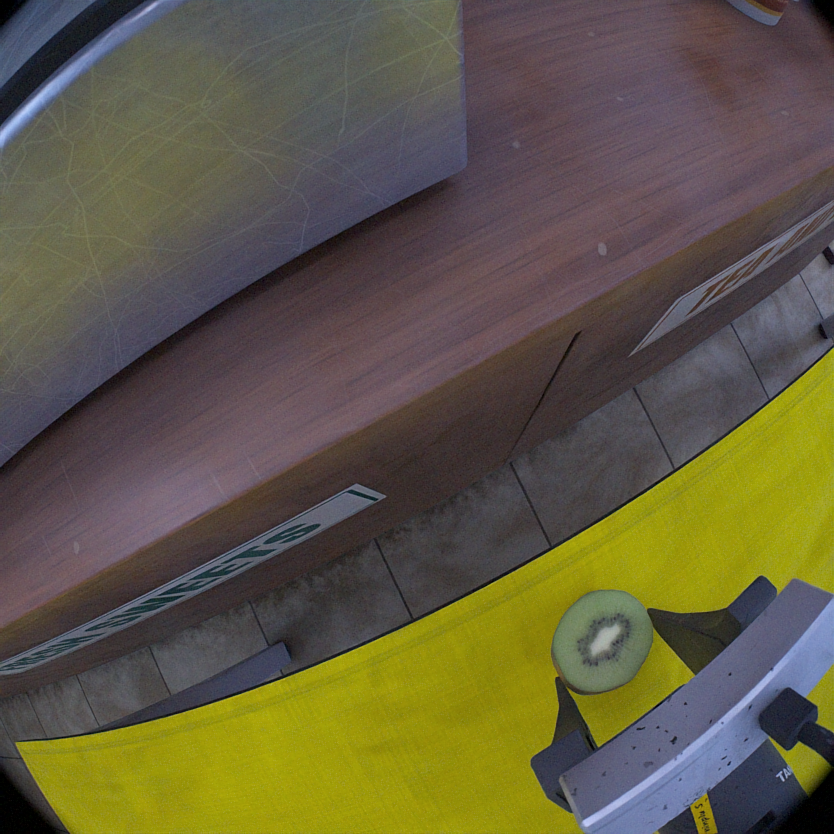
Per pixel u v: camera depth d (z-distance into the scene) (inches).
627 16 8.02
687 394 41.14
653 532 11.43
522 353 7.51
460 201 7.35
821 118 7.25
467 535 40.64
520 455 37.76
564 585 11.41
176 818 10.67
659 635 10.88
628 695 10.64
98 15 2.60
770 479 11.31
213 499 6.77
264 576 26.38
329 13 3.67
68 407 6.63
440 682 11.19
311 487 12.48
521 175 7.36
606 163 7.29
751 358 41.12
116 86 3.17
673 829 5.01
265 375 7.07
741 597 6.22
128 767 11.11
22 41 2.90
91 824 10.50
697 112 7.40
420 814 10.43
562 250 7.05
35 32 2.87
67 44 2.63
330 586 40.74
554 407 22.65
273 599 40.89
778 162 7.08
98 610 13.65
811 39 7.85
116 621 17.19
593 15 8.06
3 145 2.80
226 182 4.91
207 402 7.07
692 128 7.33
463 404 12.68
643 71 7.66
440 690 11.15
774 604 4.68
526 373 13.20
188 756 11.15
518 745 10.66
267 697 11.42
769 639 4.27
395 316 7.06
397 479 18.08
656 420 40.99
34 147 3.08
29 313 4.63
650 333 18.27
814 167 7.01
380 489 18.21
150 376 7.26
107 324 5.70
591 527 11.62
